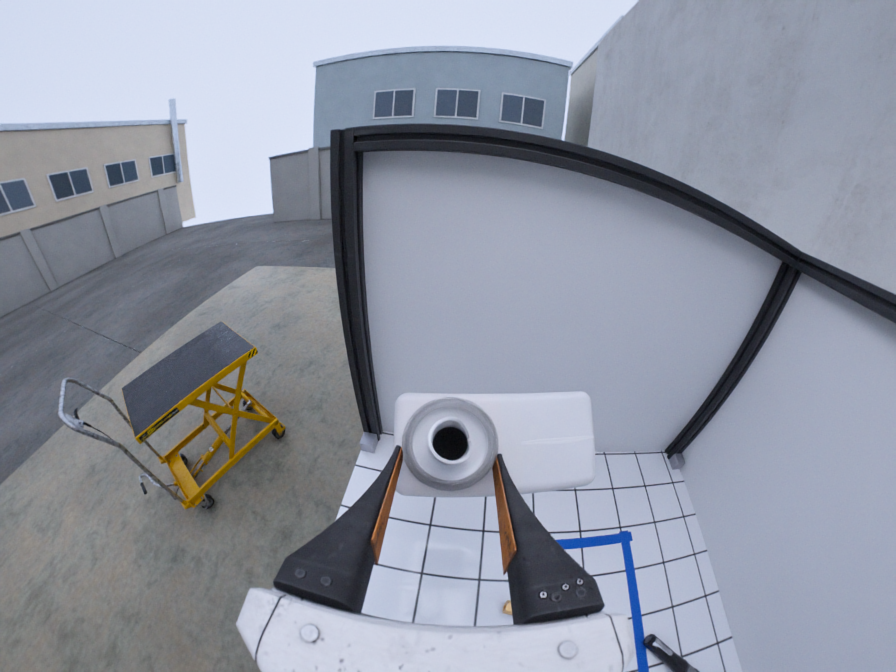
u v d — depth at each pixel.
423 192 0.396
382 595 0.389
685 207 0.300
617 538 0.487
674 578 0.365
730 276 0.371
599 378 0.558
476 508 0.578
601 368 0.543
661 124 0.873
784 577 0.177
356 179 0.367
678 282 0.408
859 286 0.147
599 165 0.307
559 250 0.422
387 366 0.607
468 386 0.611
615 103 1.296
